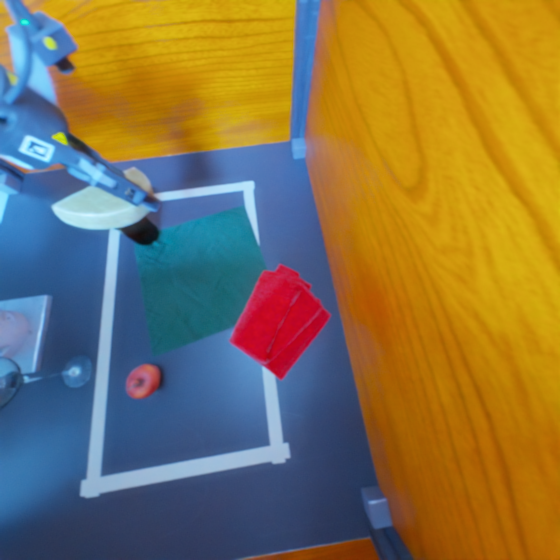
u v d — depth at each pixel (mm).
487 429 156
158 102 487
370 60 236
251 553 367
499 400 144
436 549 239
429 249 188
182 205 571
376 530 344
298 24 372
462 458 183
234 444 413
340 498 387
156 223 557
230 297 496
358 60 260
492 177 129
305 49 412
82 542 375
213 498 390
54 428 426
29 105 173
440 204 170
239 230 546
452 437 192
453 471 196
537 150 107
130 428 424
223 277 510
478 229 142
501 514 154
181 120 532
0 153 182
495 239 132
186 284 507
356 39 258
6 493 397
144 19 365
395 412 290
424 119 174
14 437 423
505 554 155
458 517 198
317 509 383
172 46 402
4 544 376
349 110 301
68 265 527
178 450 412
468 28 131
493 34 119
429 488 237
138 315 488
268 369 439
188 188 587
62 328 483
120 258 530
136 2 346
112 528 380
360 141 283
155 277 513
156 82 451
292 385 441
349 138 314
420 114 177
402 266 230
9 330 437
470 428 171
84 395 443
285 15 383
